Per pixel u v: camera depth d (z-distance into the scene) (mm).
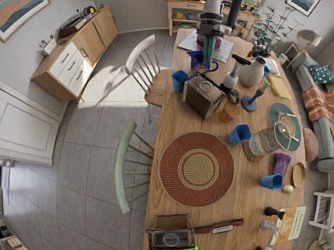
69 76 1000
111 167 1260
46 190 1220
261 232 415
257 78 457
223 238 426
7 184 1240
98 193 1208
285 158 406
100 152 1297
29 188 1227
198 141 508
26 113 778
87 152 1304
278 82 571
